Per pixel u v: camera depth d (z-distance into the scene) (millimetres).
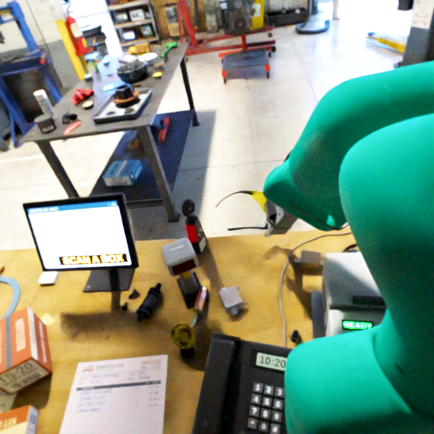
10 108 4020
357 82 265
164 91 2258
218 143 3309
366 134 256
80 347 780
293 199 517
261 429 558
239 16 3836
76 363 750
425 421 232
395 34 4973
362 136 257
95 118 2004
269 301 789
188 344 697
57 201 769
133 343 765
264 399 582
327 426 241
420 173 155
